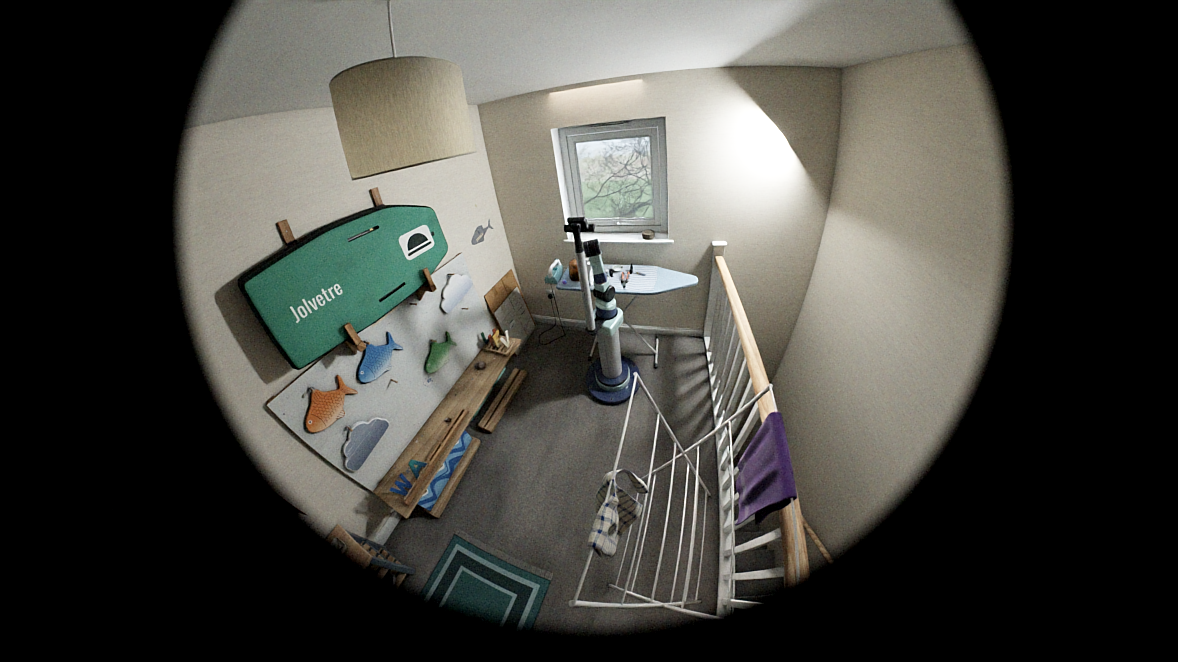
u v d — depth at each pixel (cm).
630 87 166.8
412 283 122.3
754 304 203.7
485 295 208.8
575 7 60.0
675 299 221.9
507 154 210.1
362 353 101.1
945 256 61.0
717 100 155.4
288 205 75.1
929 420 49.3
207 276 41.0
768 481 42.2
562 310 262.5
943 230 62.7
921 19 37.6
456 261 175.6
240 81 33.9
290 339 61.4
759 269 190.9
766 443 49.8
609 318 166.0
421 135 34.7
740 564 114.3
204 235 41.1
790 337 206.5
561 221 221.2
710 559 70.5
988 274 38.7
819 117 139.4
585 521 100.2
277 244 70.0
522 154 206.6
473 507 105.3
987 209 40.5
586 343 241.1
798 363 184.3
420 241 130.6
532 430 159.7
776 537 41.2
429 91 34.4
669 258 208.2
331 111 91.1
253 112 54.5
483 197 211.5
